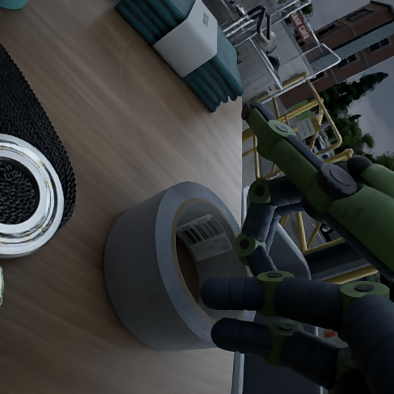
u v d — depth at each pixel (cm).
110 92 22.9
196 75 36.5
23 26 16.8
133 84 26.5
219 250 22.2
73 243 14.9
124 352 14.5
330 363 7.4
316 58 324.2
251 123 15.8
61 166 12.8
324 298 8.1
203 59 34.0
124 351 14.6
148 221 15.0
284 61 320.8
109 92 22.8
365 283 8.0
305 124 239.8
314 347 8.2
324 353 7.8
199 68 35.3
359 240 10.9
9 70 11.7
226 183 35.3
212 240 22.2
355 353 5.6
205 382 18.5
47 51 18.2
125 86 25.2
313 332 90.4
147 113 26.6
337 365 7.2
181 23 30.5
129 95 25.2
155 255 13.6
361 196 10.9
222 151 38.4
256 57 323.3
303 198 12.8
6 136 9.0
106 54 24.6
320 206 12.0
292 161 13.1
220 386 19.5
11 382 9.1
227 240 21.7
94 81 21.7
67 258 14.2
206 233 22.1
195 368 18.4
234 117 50.1
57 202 9.9
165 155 26.3
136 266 14.2
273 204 16.1
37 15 18.4
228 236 21.6
